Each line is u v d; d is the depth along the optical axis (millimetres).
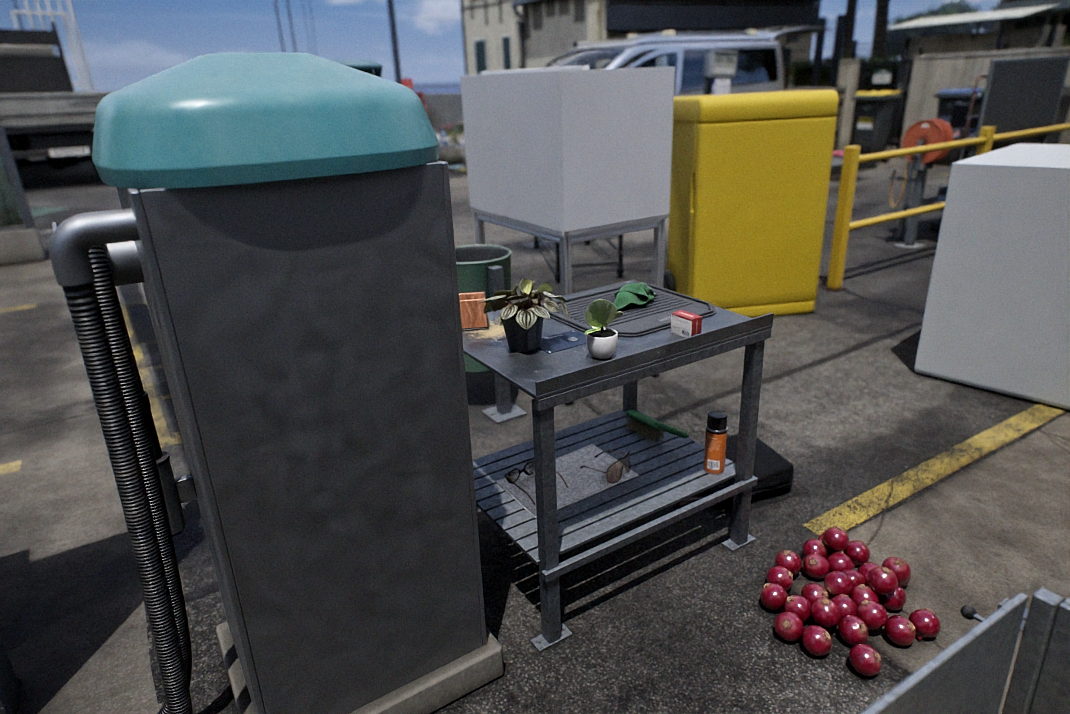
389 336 1388
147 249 1117
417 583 1610
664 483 2164
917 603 2015
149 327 4604
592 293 2317
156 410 3409
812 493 2546
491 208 3436
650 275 5365
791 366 3631
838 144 12024
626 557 2244
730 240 4137
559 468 2261
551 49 18932
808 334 4057
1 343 4400
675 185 4432
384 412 1432
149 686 1838
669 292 2312
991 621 1059
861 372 3530
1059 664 1111
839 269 4778
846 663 1824
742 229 4126
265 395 1288
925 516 2395
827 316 4336
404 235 1342
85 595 2178
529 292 1830
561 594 2095
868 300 4599
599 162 2954
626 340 1930
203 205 1141
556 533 1795
